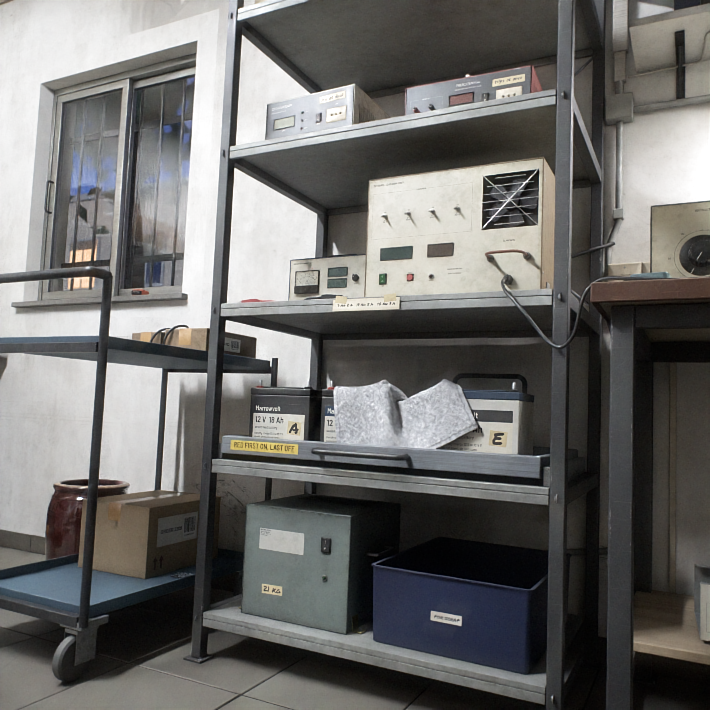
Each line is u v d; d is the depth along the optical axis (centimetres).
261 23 184.0
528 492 134.2
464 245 151.2
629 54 186.8
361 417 162.0
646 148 182.6
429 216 155.7
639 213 181.9
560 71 138.6
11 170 305.8
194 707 141.2
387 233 160.2
